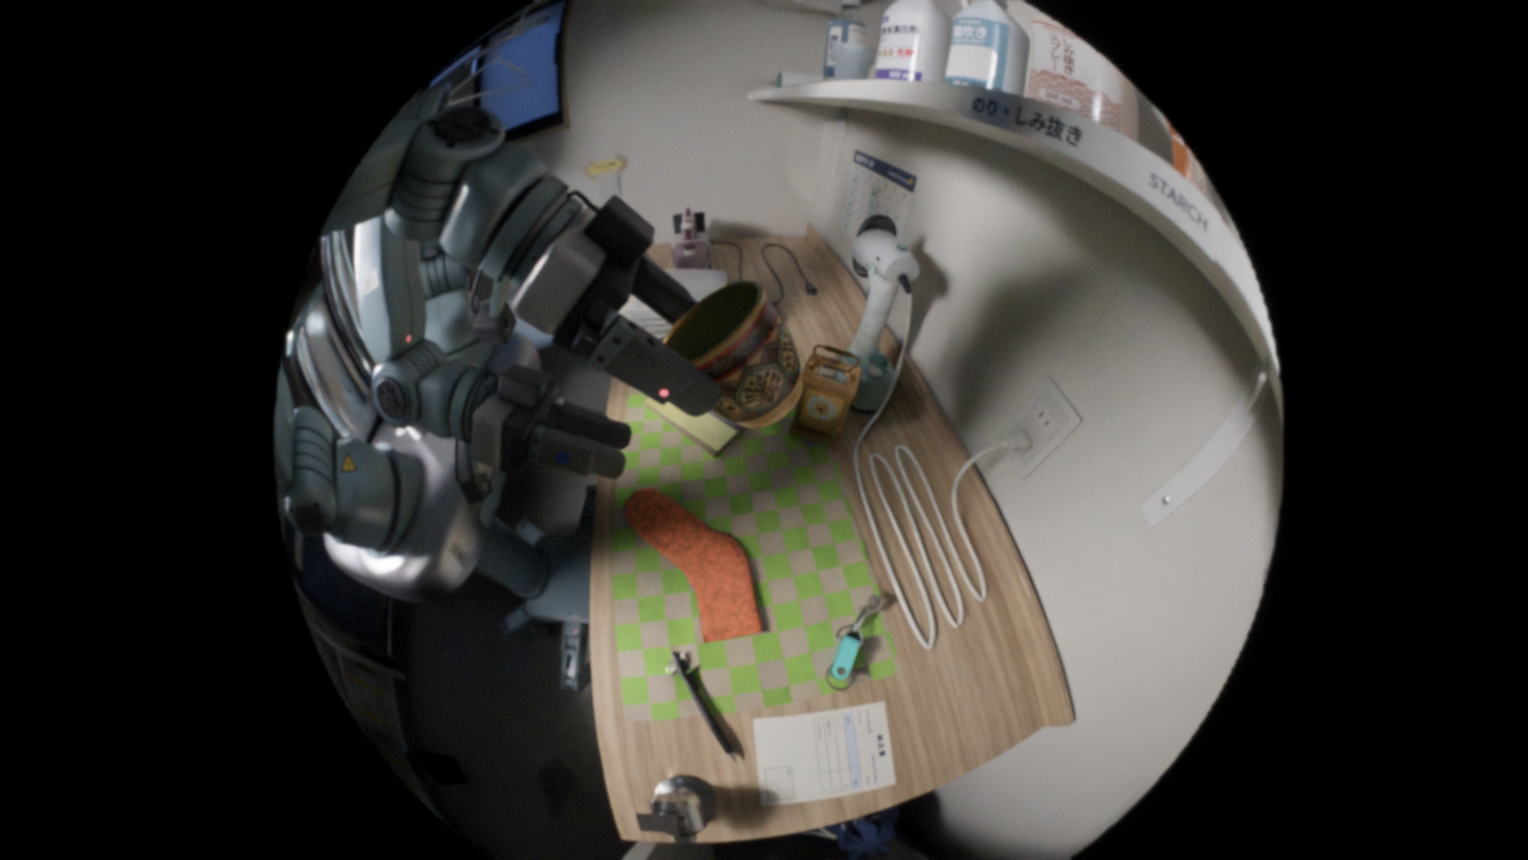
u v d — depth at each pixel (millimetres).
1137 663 187
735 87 639
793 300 785
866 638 367
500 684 873
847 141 666
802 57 580
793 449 524
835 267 848
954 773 262
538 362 520
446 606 995
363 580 224
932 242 486
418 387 193
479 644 944
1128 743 145
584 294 152
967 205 386
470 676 853
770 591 396
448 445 343
